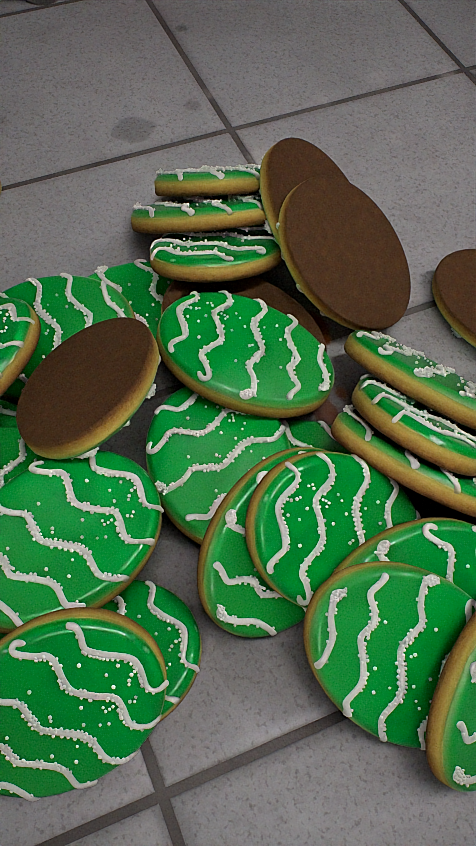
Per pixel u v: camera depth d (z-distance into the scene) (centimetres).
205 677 37.3
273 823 34.1
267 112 59.0
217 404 42.0
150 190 54.4
